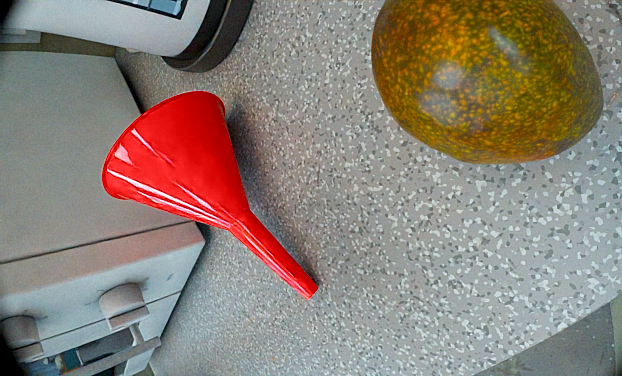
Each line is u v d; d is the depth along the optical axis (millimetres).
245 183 291
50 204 254
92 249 251
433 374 189
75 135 318
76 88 365
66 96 347
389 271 202
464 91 94
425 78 97
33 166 267
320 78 219
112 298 267
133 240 279
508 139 101
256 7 253
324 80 217
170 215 318
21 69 332
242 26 263
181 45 265
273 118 255
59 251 235
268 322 295
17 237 219
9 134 271
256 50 259
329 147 221
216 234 336
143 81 421
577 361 844
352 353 231
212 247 346
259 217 283
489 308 163
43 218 242
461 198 167
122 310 270
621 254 121
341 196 220
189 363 444
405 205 189
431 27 92
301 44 226
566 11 124
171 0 221
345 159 213
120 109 384
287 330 278
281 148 253
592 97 96
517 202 149
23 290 199
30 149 276
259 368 318
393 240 197
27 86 322
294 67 233
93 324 302
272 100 253
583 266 132
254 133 273
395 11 100
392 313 204
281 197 261
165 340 497
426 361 191
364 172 205
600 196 126
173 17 233
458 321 175
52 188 265
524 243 149
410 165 184
